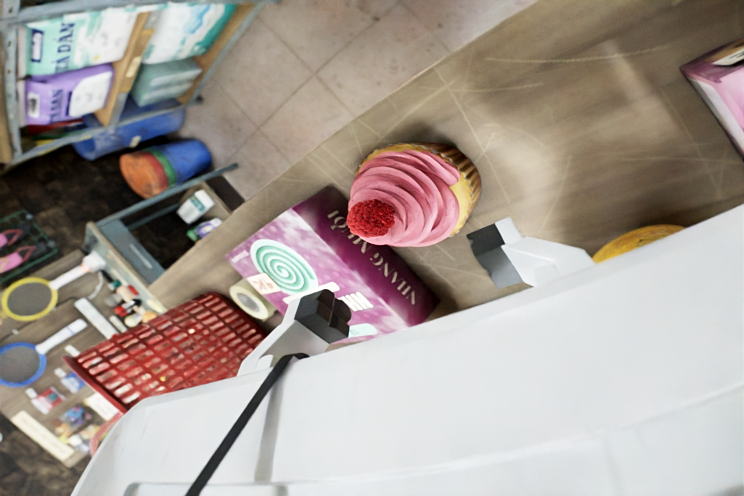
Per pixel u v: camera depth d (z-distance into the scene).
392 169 0.173
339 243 0.244
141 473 0.081
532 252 0.092
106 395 0.326
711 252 0.053
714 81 0.069
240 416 0.078
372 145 0.222
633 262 0.062
